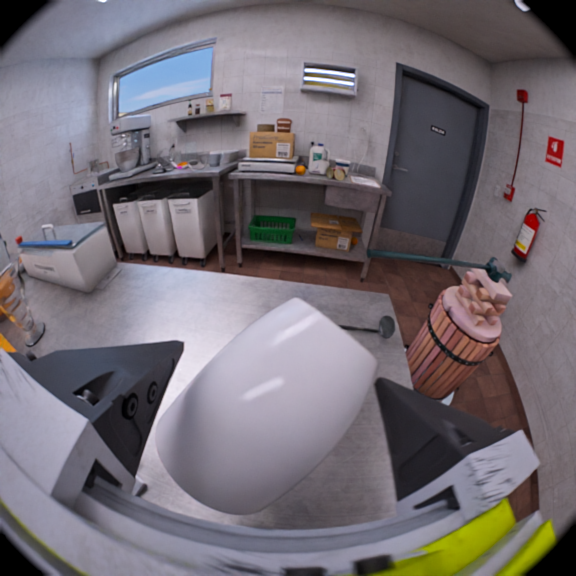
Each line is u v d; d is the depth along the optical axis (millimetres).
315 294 432
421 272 2245
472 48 618
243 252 2312
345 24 937
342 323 376
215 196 1593
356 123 1629
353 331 363
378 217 1626
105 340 303
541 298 886
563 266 651
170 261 2054
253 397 77
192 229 1808
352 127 1661
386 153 1754
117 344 302
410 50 977
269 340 88
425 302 1844
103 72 1149
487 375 1185
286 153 1545
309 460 75
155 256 2069
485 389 1093
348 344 85
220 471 68
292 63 1318
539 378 758
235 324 362
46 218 1399
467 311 686
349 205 1596
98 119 1597
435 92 1270
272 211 2305
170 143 1895
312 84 1432
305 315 92
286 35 1106
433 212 2104
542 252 875
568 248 586
